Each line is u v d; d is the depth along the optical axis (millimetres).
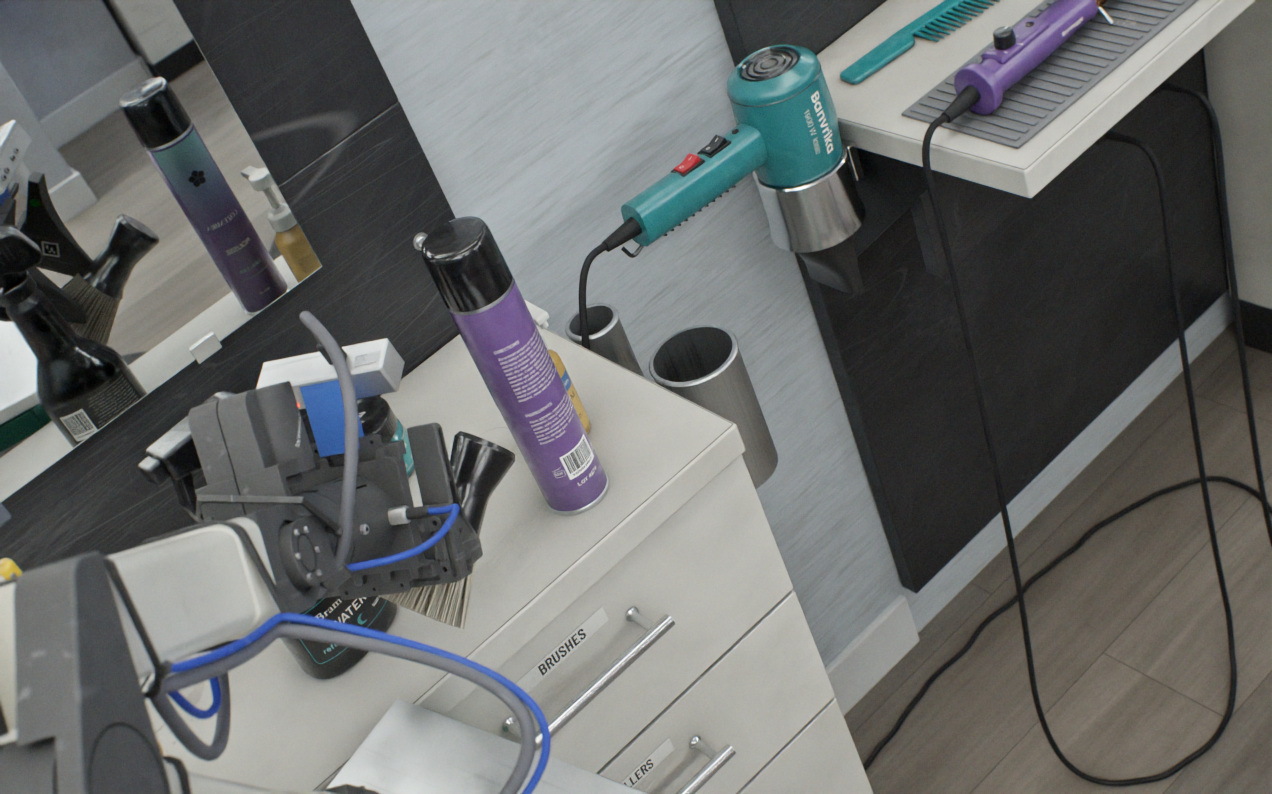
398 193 1341
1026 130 1362
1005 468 2060
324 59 1256
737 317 1691
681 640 1269
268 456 870
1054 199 1924
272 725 1135
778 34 1549
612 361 1405
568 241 1511
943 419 1938
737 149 1409
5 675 627
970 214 1557
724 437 1207
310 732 1117
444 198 1372
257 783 1097
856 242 1613
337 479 967
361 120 1295
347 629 773
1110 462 2226
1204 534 2078
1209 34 1425
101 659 594
